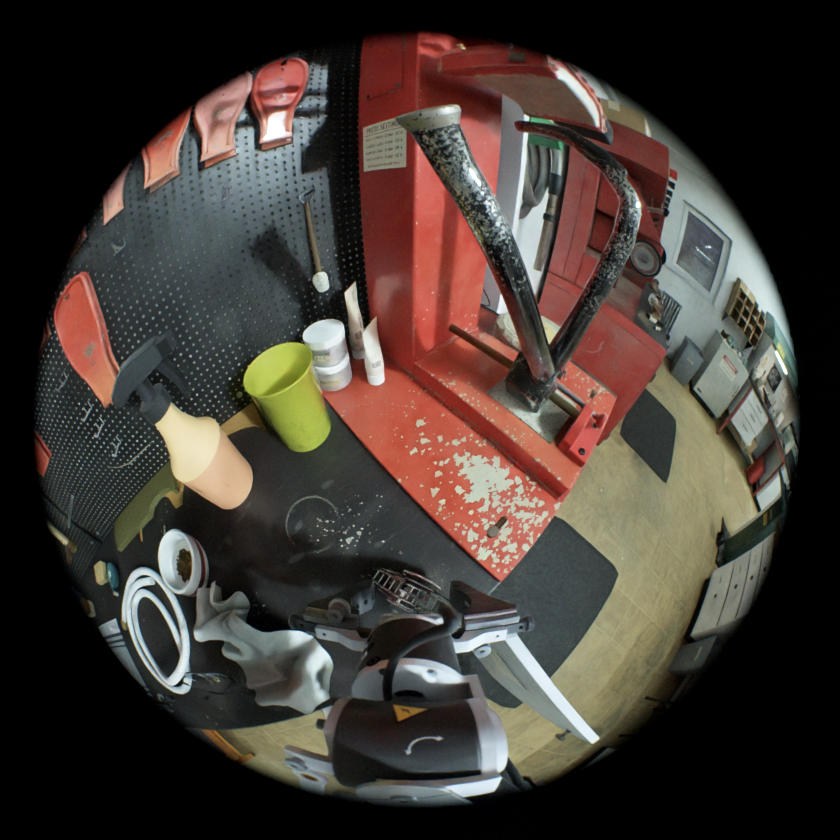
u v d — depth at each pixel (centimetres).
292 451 34.5
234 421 36.8
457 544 27.6
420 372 39.9
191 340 24.7
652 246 53.4
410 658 8.2
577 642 68.0
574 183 50.9
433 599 23.7
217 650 14.9
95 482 14.5
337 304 40.6
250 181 16.2
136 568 17.2
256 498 29.8
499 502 29.9
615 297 82.6
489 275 52.6
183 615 16.1
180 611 16.0
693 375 159.9
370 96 10.5
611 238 14.3
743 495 82.6
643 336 68.0
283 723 36.9
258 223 21.8
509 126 21.4
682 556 79.3
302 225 26.5
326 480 32.1
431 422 36.9
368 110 12.8
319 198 24.9
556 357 27.2
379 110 12.4
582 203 55.2
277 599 22.1
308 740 32.0
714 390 135.7
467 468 32.7
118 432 18.6
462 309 39.8
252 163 14.1
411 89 8.4
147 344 12.4
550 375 27.5
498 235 14.1
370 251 31.5
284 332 36.6
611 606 75.9
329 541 27.3
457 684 7.2
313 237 28.1
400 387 40.9
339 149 19.9
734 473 103.4
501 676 39.1
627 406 89.2
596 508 110.7
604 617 73.1
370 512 29.8
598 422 29.4
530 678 18.9
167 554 20.1
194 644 13.9
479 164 20.5
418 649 9.0
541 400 29.5
